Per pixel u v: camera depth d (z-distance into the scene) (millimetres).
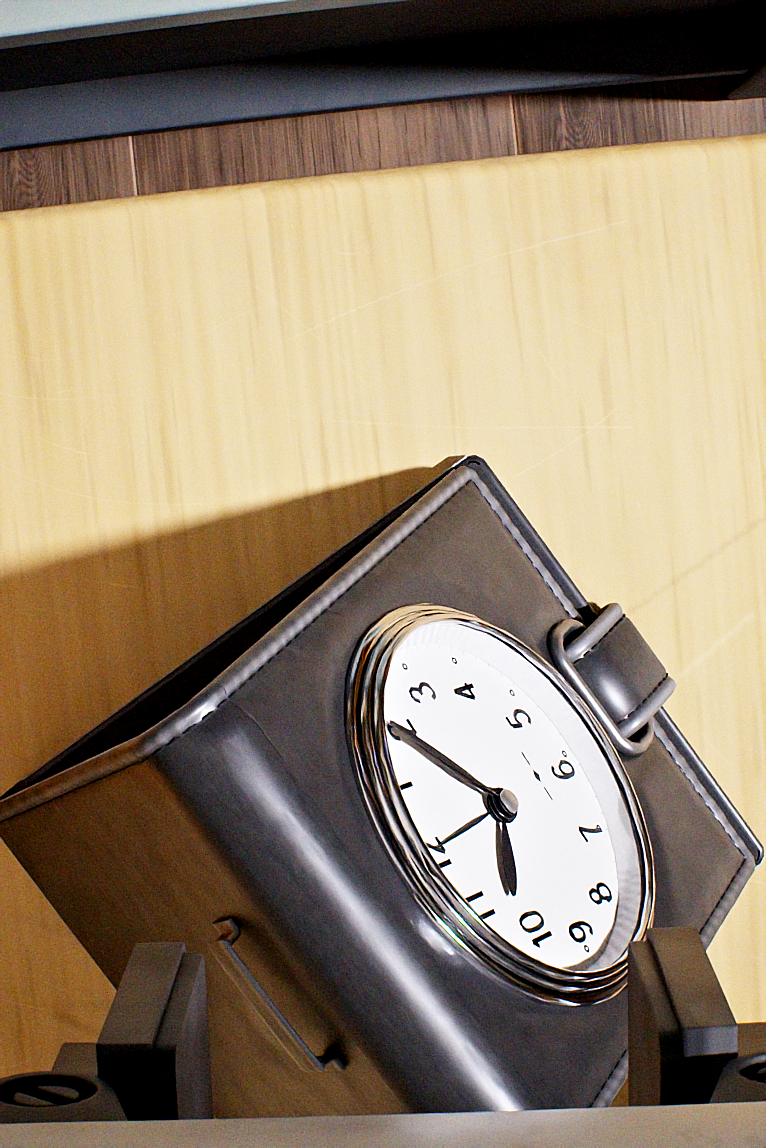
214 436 412
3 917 424
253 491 413
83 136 1116
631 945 267
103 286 410
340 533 413
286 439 412
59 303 411
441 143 1294
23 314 412
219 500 414
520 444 410
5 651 419
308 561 414
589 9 1010
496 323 407
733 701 413
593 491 410
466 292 407
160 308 410
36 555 417
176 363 411
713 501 409
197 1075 257
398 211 406
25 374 413
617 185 404
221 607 416
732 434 407
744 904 417
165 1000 248
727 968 418
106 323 411
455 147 1294
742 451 408
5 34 526
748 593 410
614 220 404
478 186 405
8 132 1117
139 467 414
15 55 944
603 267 405
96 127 1114
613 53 1097
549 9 994
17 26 525
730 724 413
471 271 407
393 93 1105
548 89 1115
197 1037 259
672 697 413
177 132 1302
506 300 407
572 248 405
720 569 410
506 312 407
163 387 412
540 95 1288
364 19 960
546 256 406
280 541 414
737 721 413
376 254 407
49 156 1307
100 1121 199
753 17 1056
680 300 405
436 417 410
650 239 404
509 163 405
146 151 1304
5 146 1118
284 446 412
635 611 412
